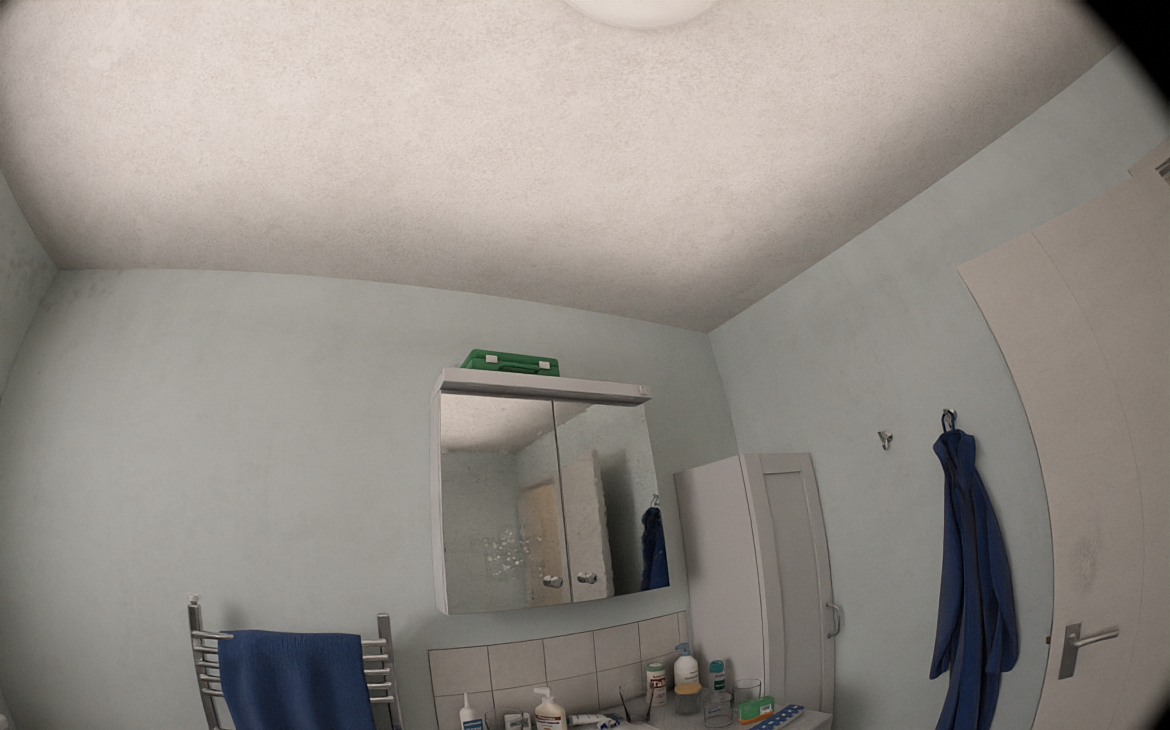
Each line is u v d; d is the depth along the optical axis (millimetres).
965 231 741
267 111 606
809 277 1304
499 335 1381
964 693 471
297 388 1066
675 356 1656
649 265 1308
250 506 901
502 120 747
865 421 1098
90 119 407
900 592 874
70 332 802
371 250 1136
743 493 1122
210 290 1055
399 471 1090
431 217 1035
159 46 332
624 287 1431
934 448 804
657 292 1468
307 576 890
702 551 1234
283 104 601
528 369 1140
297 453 1002
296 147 726
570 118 750
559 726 828
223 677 619
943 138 619
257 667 654
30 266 657
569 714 950
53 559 582
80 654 507
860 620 966
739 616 1041
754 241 1175
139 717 507
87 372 804
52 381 736
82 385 786
